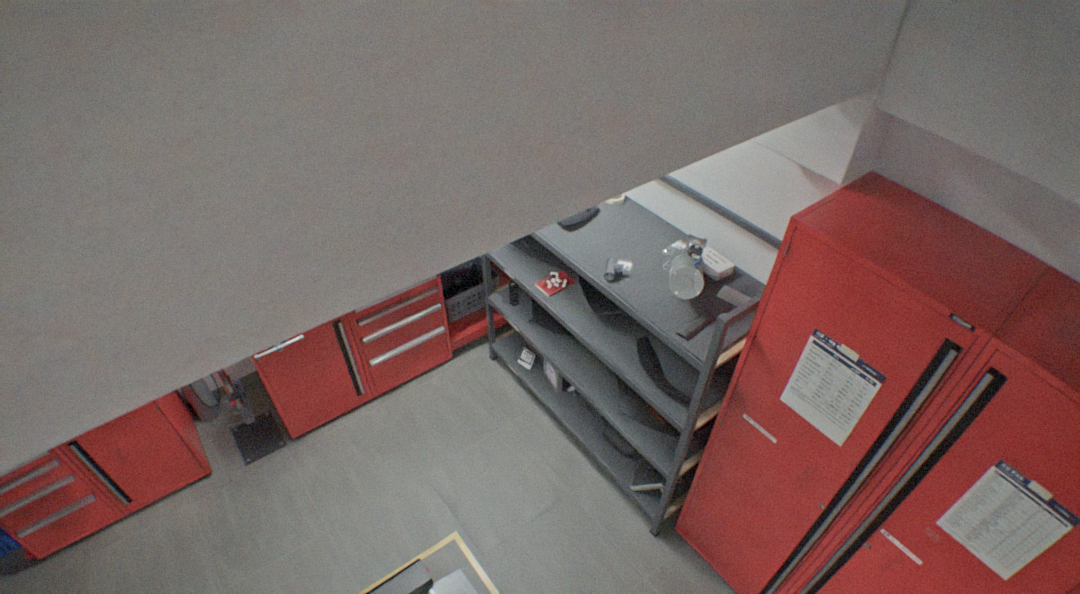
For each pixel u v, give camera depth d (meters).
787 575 2.396
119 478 2.830
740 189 2.344
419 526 3.053
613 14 0.836
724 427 2.310
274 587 2.787
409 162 0.771
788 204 2.186
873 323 1.560
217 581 2.791
